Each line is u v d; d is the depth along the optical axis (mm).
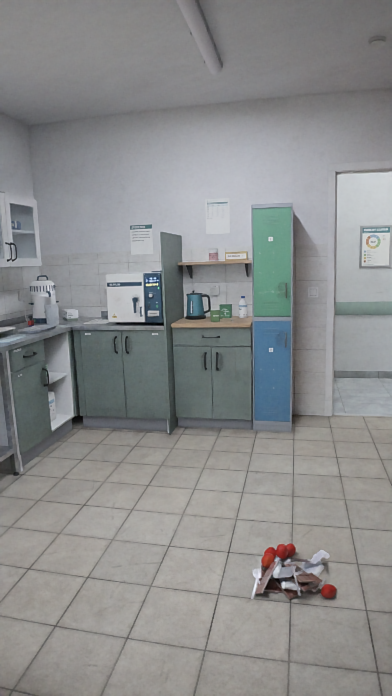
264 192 3846
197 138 3880
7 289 3931
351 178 4964
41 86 3265
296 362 4054
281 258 3477
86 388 3874
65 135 4122
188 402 3827
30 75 3059
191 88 3437
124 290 3656
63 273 4377
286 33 2600
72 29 2471
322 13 2377
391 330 5168
